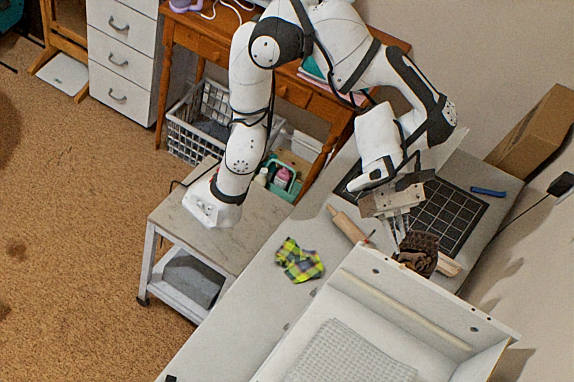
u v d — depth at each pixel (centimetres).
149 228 174.3
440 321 97.0
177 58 240.9
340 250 153.3
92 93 266.1
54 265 236.5
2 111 273.5
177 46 233.9
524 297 111.5
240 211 165.2
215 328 143.0
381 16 188.4
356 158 167.2
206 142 238.2
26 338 222.0
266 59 105.9
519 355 95.7
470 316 91.5
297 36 102.0
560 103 162.3
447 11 174.7
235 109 128.7
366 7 189.3
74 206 249.6
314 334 104.5
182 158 260.3
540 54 167.7
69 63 284.6
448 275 147.5
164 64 216.8
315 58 106.4
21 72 285.0
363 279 101.6
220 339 141.7
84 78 280.2
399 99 206.7
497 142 195.9
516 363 94.7
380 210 109.3
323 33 100.8
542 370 84.9
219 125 260.2
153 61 224.9
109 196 252.1
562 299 95.1
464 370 97.6
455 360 102.1
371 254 95.4
